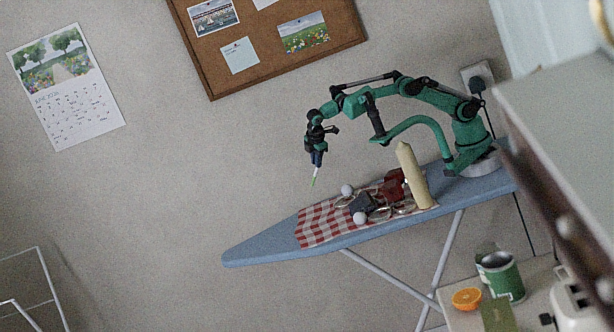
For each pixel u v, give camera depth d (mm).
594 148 984
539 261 2387
